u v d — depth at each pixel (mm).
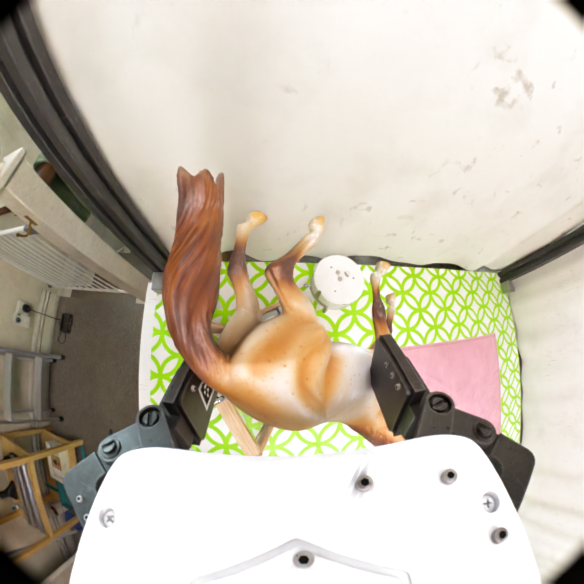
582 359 267
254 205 325
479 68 104
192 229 86
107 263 643
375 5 77
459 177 263
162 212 316
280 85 152
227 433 372
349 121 200
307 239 130
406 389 71
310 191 311
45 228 354
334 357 106
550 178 197
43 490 425
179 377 79
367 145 228
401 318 496
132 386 948
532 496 244
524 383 461
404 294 518
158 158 218
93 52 73
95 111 132
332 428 399
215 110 183
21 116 63
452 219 357
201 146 228
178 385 75
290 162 248
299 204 336
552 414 318
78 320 1000
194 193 86
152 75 123
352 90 163
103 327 1020
